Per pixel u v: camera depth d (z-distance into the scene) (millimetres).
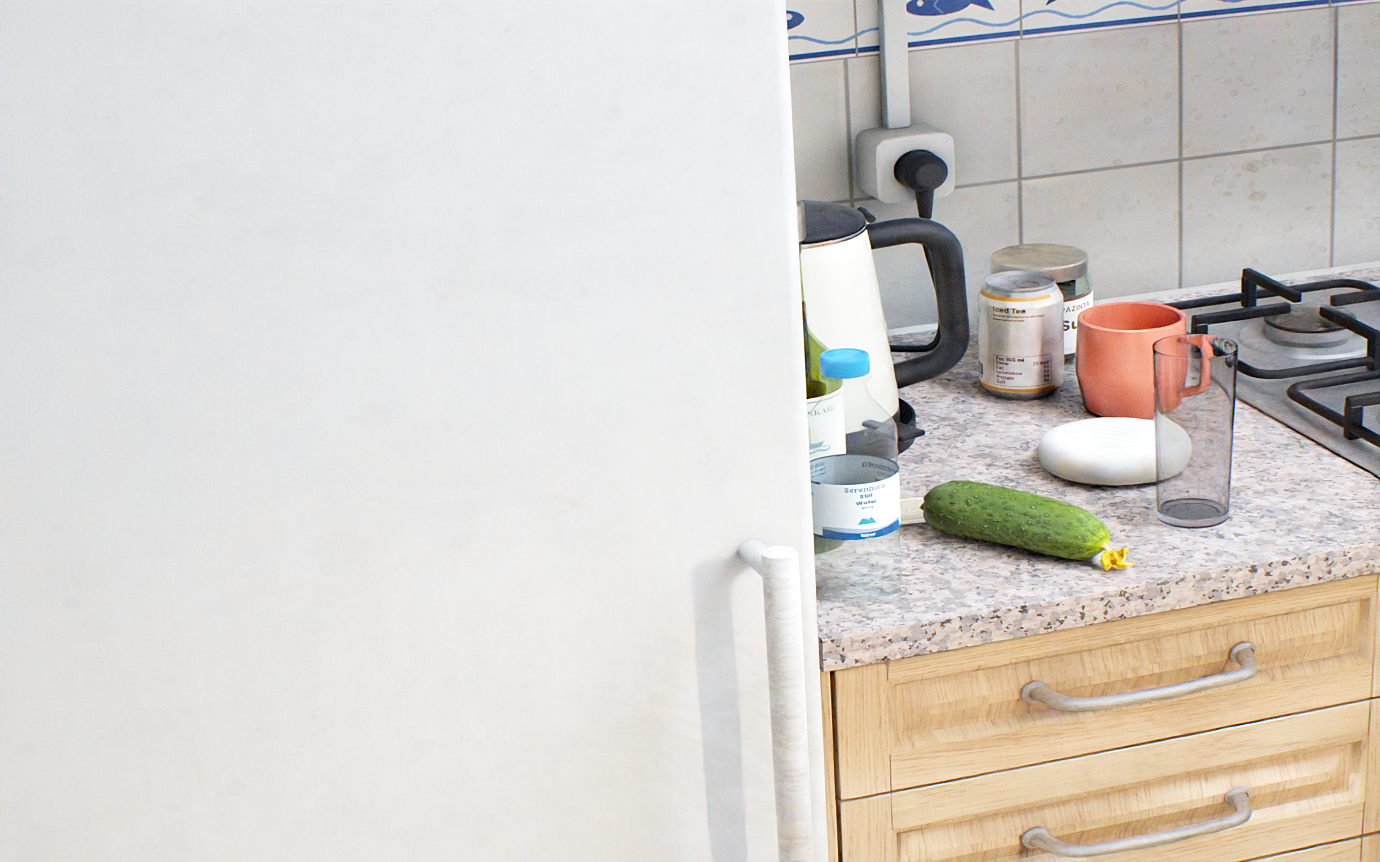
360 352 1819
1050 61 2609
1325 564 2160
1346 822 2322
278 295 1786
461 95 1771
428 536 1885
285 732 1910
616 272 1851
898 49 2544
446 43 1754
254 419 1814
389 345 1823
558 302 1847
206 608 1856
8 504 1786
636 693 1982
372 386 1830
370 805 1953
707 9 1798
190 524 1829
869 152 2557
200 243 1757
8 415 1763
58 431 1777
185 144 1729
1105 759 2218
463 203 1800
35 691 1842
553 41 1775
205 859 1930
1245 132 2702
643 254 1852
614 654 1964
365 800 1950
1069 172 2661
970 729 2172
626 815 2020
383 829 1963
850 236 2307
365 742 1932
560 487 1900
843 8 2526
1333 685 2260
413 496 1870
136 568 1830
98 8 1679
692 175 1840
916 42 2560
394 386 1835
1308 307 2605
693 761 2019
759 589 1979
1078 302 2531
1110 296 2728
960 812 2195
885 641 2064
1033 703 2182
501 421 1868
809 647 2011
